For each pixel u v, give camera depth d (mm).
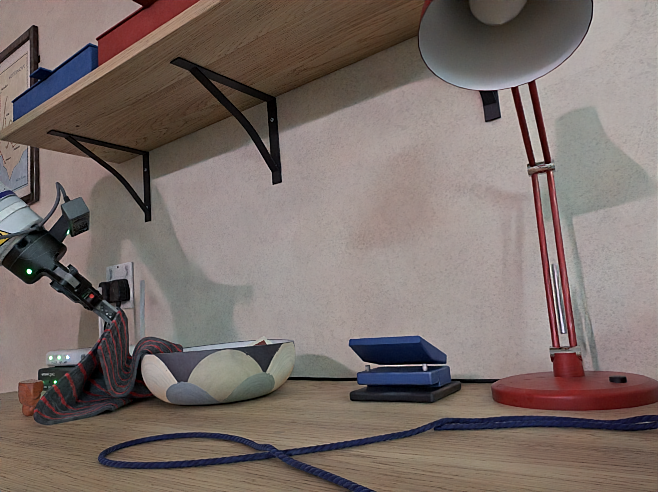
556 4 452
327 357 940
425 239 836
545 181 730
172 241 1240
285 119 1042
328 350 939
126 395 803
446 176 821
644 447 371
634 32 676
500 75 494
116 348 763
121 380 780
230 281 1109
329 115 973
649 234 651
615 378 534
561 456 364
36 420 662
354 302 912
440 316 812
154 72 917
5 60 1889
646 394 510
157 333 1252
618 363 662
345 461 392
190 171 1216
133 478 395
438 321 813
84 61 984
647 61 665
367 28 831
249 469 392
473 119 800
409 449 412
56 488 387
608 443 387
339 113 959
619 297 666
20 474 438
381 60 910
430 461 375
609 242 677
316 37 845
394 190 877
